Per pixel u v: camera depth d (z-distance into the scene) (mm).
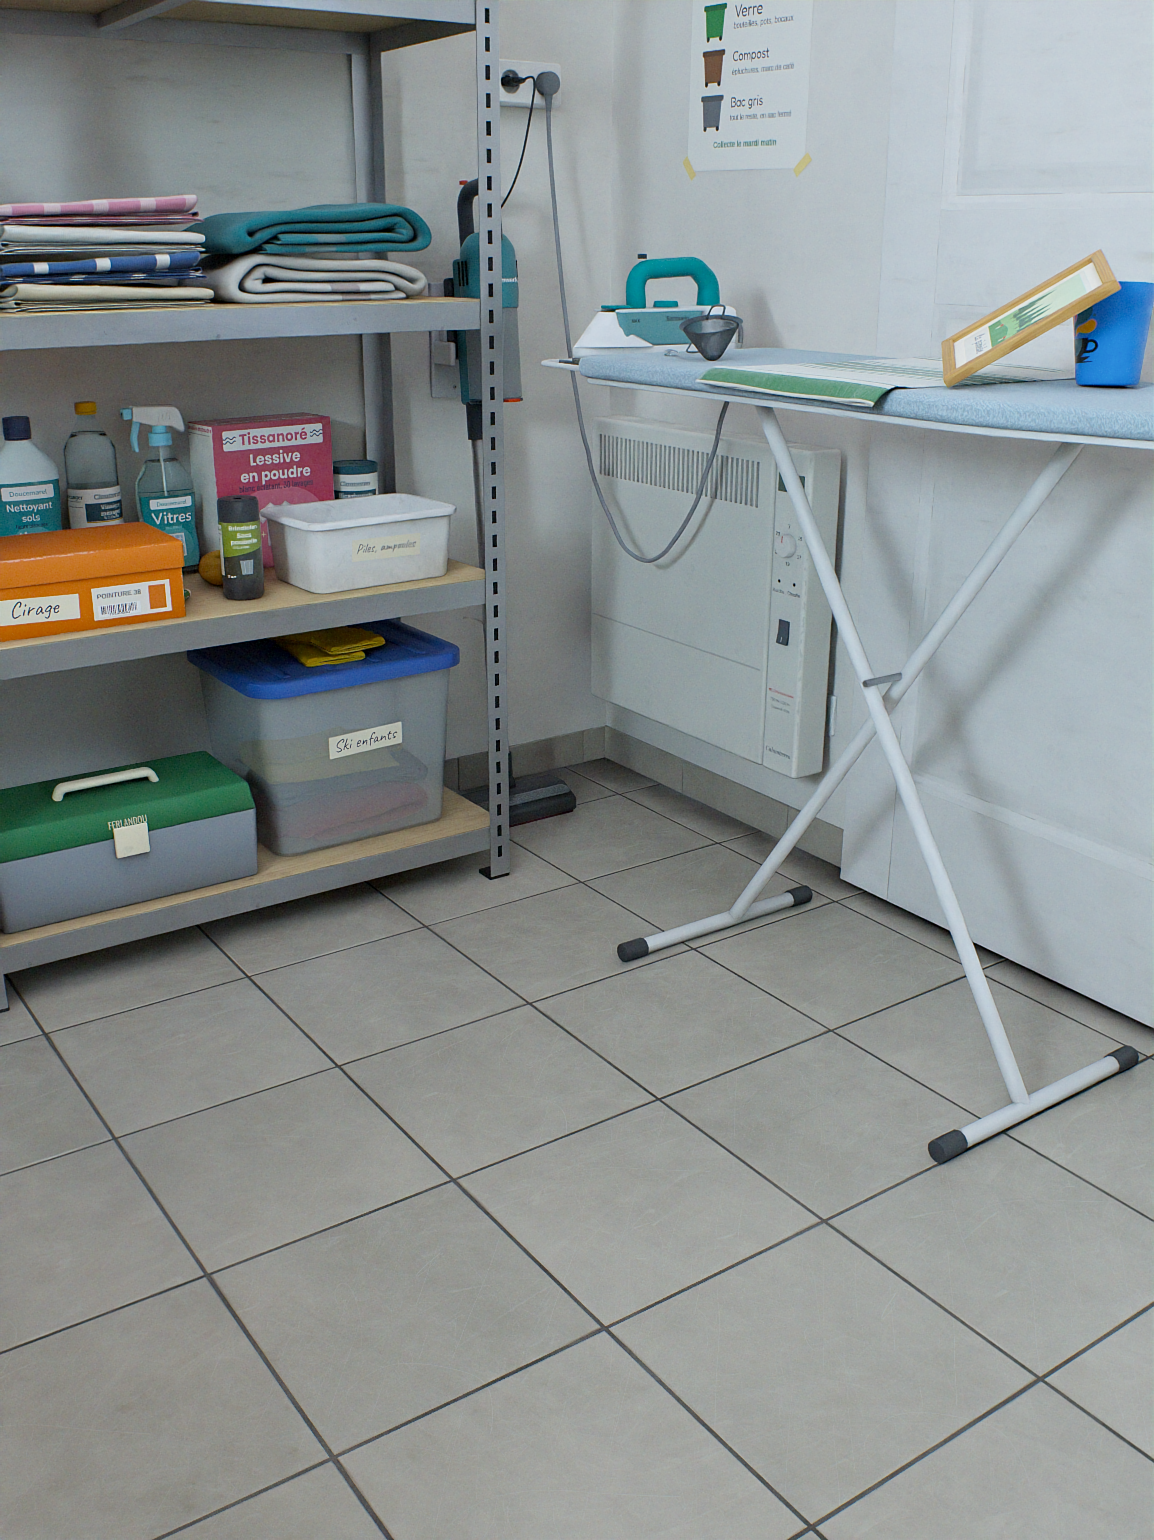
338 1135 1763
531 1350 1415
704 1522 1218
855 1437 1307
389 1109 1817
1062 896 2074
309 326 2011
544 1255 1552
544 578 2857
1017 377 1684
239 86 2249
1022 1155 1722
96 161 2161
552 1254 1554
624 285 2714
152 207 1899
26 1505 1225
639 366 1884
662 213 2583
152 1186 1662
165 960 2194
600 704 3030
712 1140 1758
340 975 2152
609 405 2827
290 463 2346
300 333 2006
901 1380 1375
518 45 2498
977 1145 1745
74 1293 1486
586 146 2633
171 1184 1666
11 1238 1569
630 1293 1495
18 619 1931
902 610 2223
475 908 2372
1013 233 1918
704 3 2384
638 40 2541
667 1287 1504
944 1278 1514
